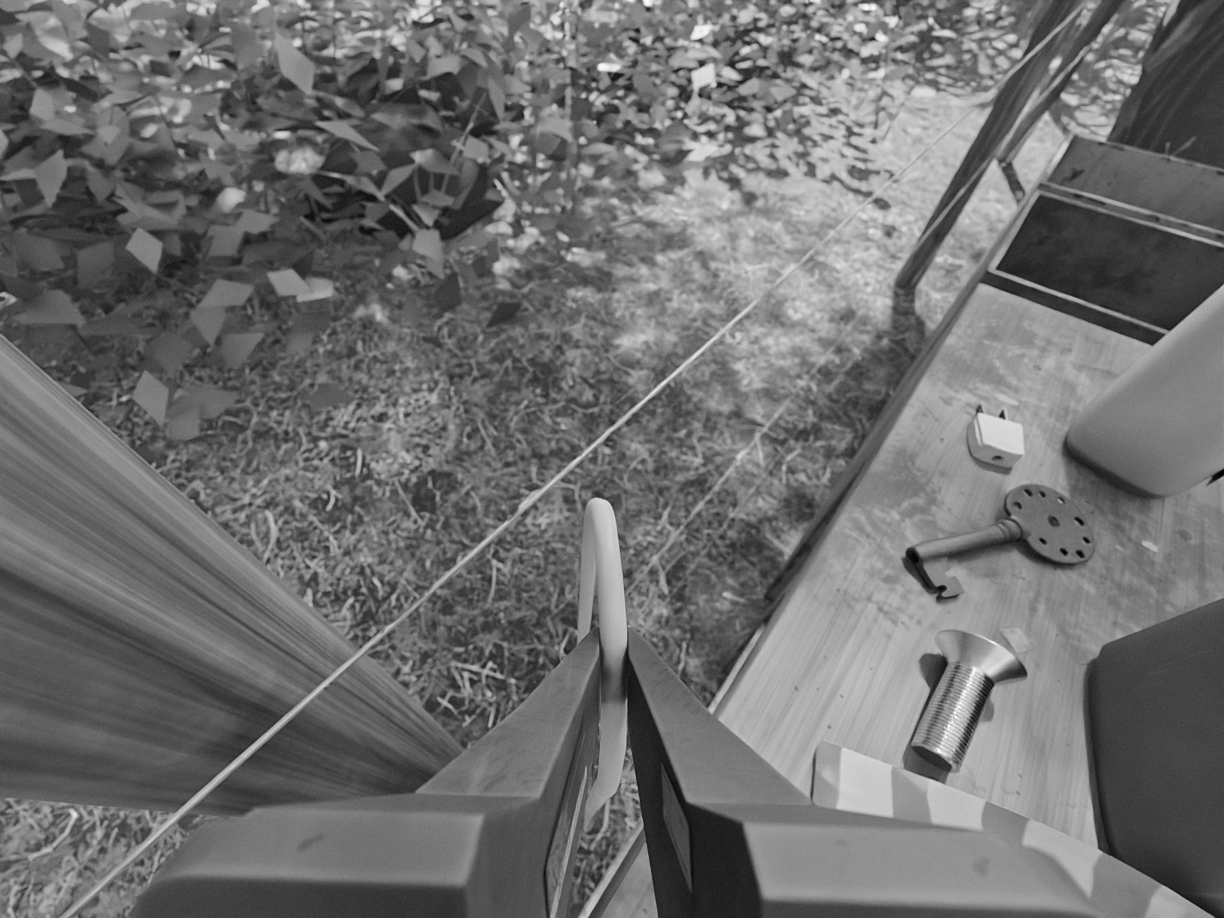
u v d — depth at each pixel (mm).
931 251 1859
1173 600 238
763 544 1229
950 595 229
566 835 79
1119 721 187
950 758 178
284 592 180
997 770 190
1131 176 1400
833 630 221
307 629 193
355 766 244
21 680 100
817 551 249
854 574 239
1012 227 1038
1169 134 1618
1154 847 160
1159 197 1391
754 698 202
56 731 110
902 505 266
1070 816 182
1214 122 1552
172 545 128
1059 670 215
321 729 204
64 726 111
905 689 207
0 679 97
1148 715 177
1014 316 382
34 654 100
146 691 126
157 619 121
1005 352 353
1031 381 335
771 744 192
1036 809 183
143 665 122
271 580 175
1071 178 1476
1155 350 259
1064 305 882
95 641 110
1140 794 169
